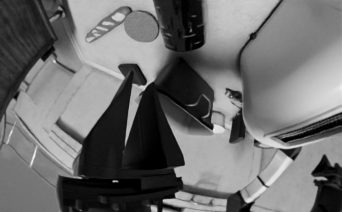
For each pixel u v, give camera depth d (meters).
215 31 0.196
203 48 0.242
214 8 0.158
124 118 0.065
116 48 0.349
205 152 0.474
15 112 0.579
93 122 0.429
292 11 0.062
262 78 0.117
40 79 0.649
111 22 0.233
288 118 0.078
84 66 0.523
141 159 0.086
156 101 0.098
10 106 0.527
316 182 0.086
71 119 0.407
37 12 0.129
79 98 0.453
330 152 0.128
